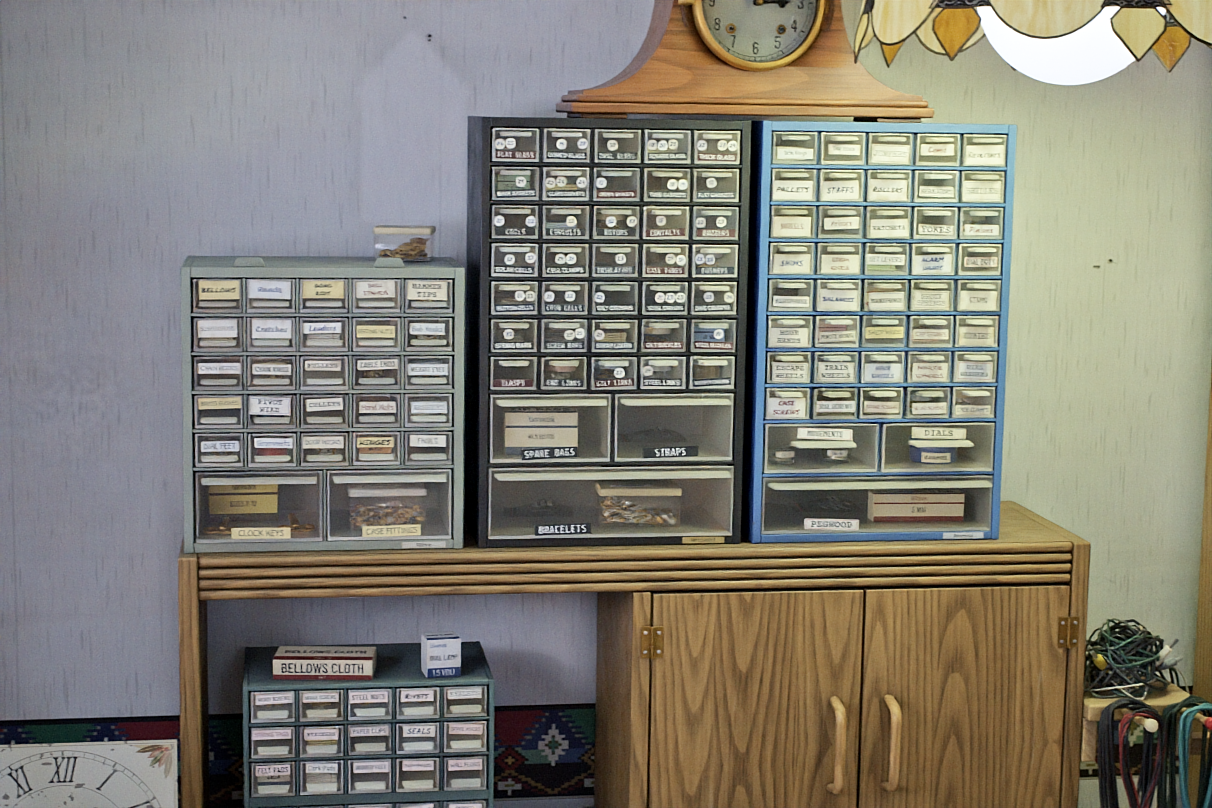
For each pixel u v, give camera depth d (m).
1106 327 2.747
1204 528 2.763
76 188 2.518
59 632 2.592
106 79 2.505
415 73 2.561
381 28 2.546
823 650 2.435
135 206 2.532
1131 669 2.505
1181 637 2.828
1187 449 2.790
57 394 2.550
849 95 2.406
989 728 2.481
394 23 2.548
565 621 2.691
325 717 2.398
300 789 2.413
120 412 2.565
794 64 2.389
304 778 2.453
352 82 2.550
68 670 2.601
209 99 2.527
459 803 2.472
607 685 2.582
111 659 2.607
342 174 2.565
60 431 2.557
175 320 2.559
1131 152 2.718
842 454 2.462
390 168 2.573
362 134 2.561
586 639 2.699
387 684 2.387
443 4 2.554
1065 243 2.722
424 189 2.583
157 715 2.627
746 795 2.446
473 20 2.562
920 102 2.422
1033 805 2.505
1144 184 2.727
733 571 2.404
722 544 2.421
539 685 2.698
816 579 2.422
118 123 2.515
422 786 2.431
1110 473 2.778
